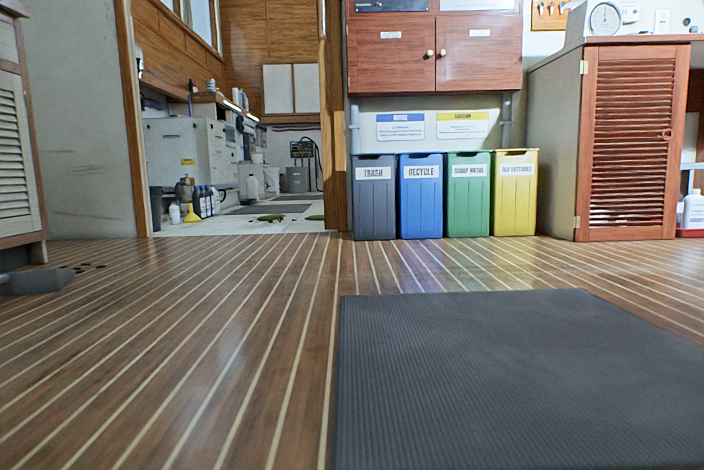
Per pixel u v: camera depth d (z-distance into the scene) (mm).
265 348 804
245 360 755
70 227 2272
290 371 709
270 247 1873
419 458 483
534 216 1974
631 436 511
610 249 1631
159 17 4136
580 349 756
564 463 469
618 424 535
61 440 540
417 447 502
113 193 2250
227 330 901
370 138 2235
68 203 2253
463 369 693
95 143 2211
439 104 2217
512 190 1954
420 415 567
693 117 2252
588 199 1768
